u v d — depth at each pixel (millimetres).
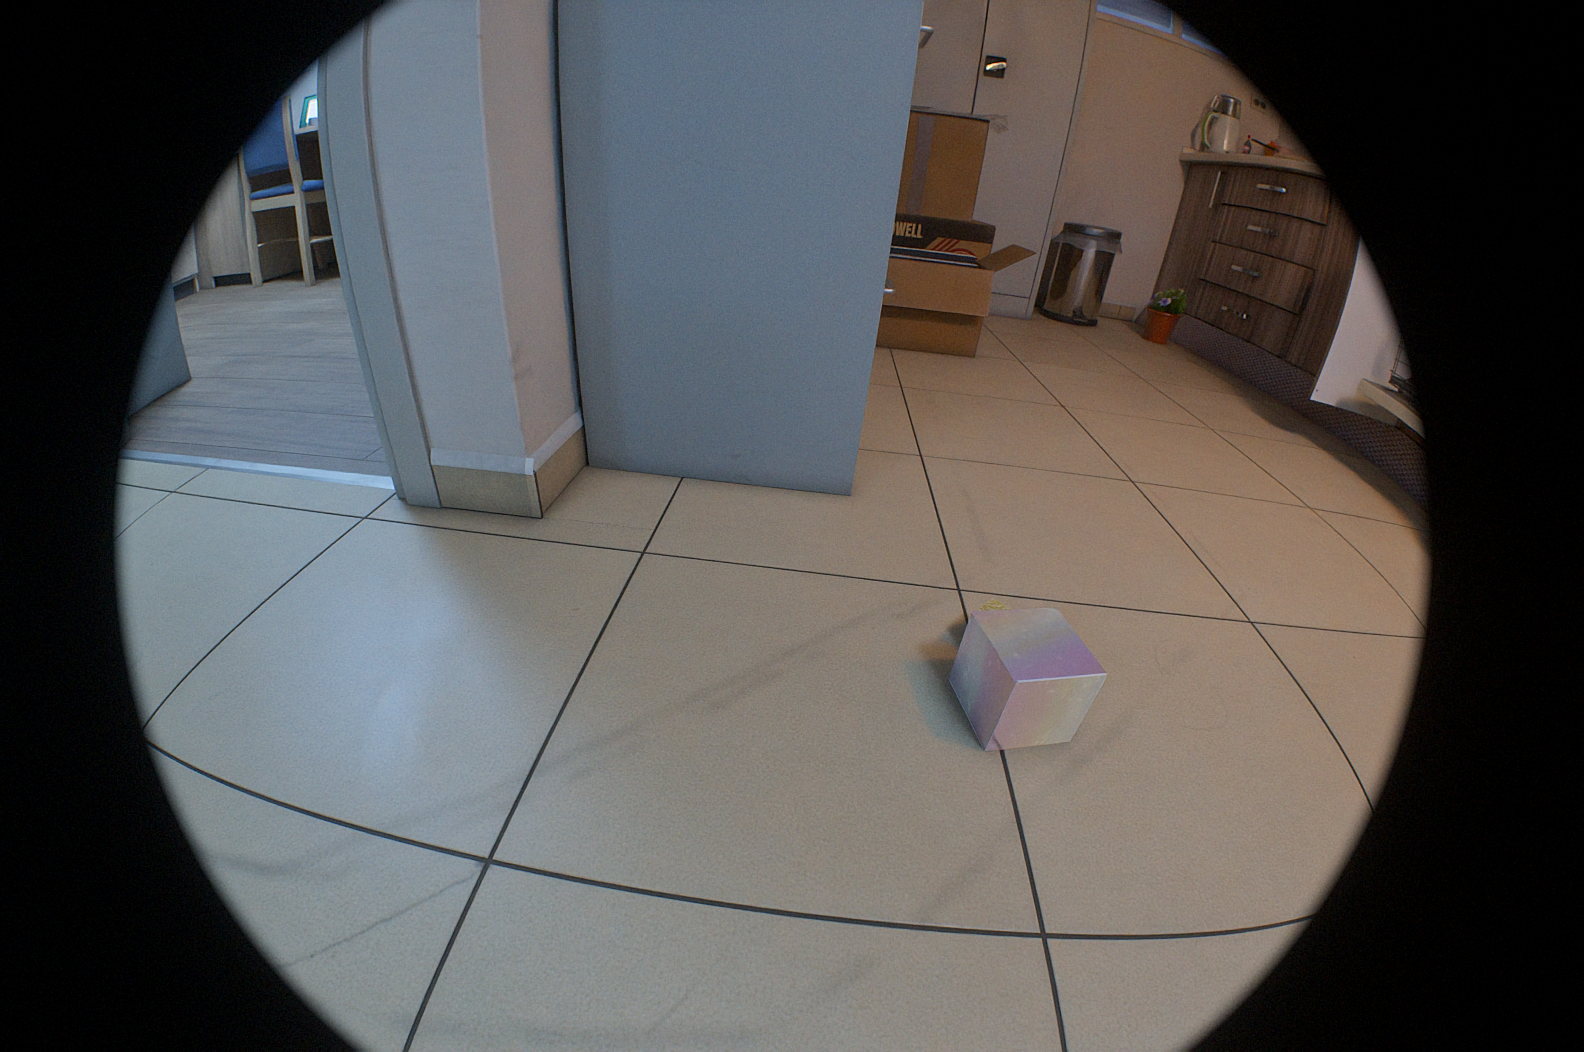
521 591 734
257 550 757
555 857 453
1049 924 429
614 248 832
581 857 455
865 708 614
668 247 825
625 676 627
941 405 1470
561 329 894
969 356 1912
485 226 663
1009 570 855
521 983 370
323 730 526
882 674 658
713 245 818
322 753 504
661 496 968
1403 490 1335
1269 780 548
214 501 856
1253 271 2029
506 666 625
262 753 492
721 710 598
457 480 857
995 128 2228
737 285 845
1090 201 2697
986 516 990
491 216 657
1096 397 1661
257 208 2316
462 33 545
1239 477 1249
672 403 956
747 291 848
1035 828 503
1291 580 888
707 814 499
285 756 494
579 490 966
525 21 625
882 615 747
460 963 374
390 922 390
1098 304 2631
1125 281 2879
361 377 1387
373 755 511
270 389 1299
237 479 922
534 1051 333
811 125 722
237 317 1968
